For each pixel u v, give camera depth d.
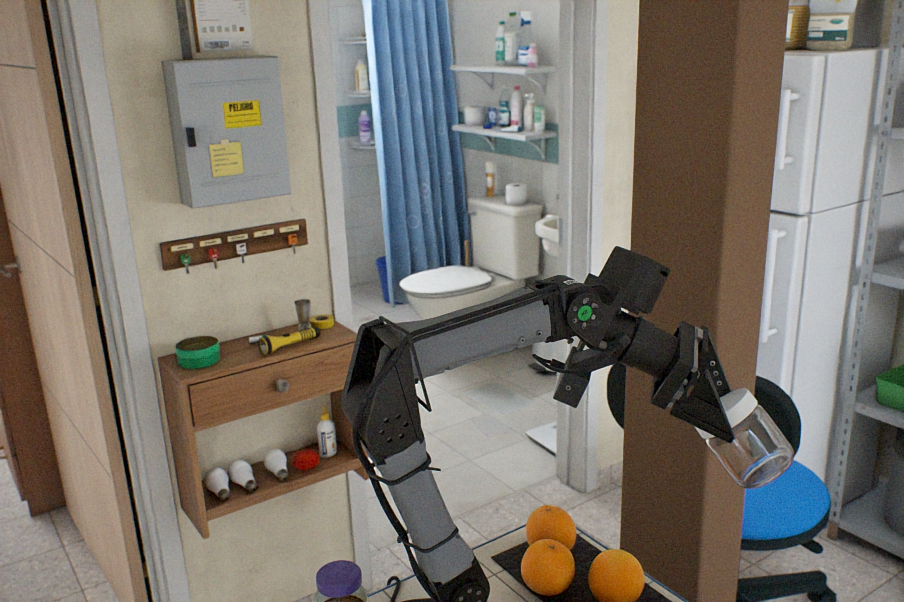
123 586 2.480
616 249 1.013
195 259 2.048
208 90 1.895
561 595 1.178
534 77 4.164
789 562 2.701
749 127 1.275
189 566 2.262
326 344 2.122
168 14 1.888
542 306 0.929
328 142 2.177
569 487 3.174
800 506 2.111
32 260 2.530
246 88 1.943
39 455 3.059
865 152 2.461
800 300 2.476
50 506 3.127
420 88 4.625
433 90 4.664
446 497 3.135
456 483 3.227
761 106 1.279
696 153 1.314
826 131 2.322
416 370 0.882
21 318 2.909
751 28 1.222
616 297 0.958
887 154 2.384
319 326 2.219
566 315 0.937
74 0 1.764
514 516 3.001
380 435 0.870
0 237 2.810
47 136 1.971
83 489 2.697
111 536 2.460
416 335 0.852
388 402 0.863
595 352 1.032
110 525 2.433
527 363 4.325
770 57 1.263
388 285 4.752
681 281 1.395
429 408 0.886
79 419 2.468
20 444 3.011
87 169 1.922
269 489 2.138
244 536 2.338
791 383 2.563
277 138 2.016
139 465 2.158
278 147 2.023
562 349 3.031
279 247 2.168
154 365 2.069
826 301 2.540
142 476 2.156
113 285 1.965
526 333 0.932
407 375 0.864
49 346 2.624
